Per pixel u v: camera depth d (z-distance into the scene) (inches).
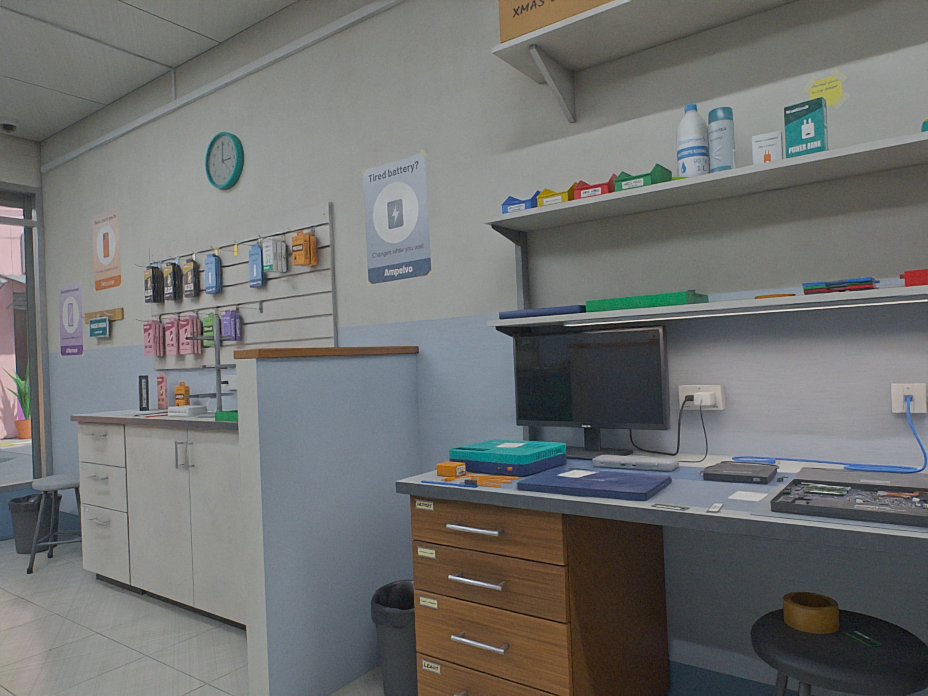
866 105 64.46
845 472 60.47
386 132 102.58
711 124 67.20
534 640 57.85
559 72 79.84
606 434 81.51
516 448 69.68
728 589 73.15
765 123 69.95
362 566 88.68
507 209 79.74
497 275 90.71
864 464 63.17
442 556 63.89
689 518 48.35
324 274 110.64
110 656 97.00
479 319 92.67
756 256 70.74
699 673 75.24
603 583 62.27
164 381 136.39
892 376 63.61
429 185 97.62
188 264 132.59
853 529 42.29
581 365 76.86
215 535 103.94
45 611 116.53
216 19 119.55
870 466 62.88
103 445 125.74
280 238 115.76
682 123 69.78
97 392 161.75
